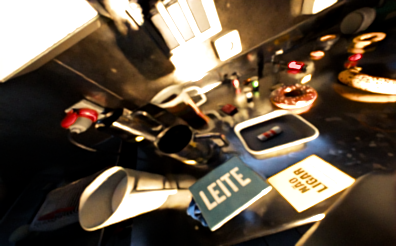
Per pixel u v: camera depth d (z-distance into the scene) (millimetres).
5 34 203
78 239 398
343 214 51
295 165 247
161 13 276
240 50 427
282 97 328
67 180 675
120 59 384
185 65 458
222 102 472
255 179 133
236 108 406
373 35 366
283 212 213
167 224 273
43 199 649
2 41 208
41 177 731
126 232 489
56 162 717
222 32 403
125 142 614
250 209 233
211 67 495
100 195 267
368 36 374
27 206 618
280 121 321
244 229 218
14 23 197
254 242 749
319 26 461
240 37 432
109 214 247
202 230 241
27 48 223
